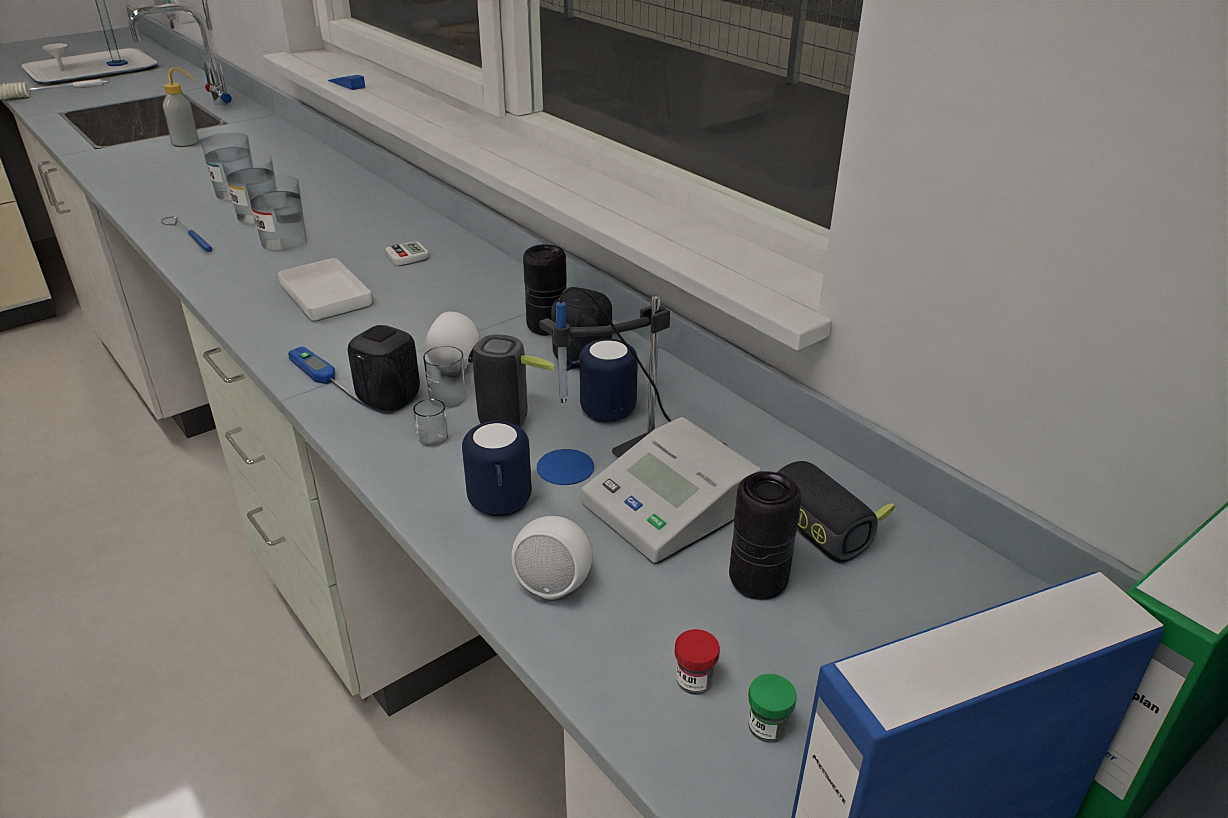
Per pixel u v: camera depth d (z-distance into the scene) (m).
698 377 1.684
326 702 2.194
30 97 3.091
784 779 1.014
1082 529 1.212
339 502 1.794
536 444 1.515
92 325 3.441
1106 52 0.990
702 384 1.665
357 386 1.569
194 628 2.381
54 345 3.542
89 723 2.143
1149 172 0.997
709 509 1.304
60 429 3.093
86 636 2.358
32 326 3.661
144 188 2.428
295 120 2.836
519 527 1.349
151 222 2.247
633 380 1.531
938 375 1.307
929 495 1.370
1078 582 0.813
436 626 2.126
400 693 2.151
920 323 1.301
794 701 1.025
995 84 1.097
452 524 1.354
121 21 3.916
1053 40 1.028
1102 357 1.110
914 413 1.365
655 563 1.289
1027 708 0.748
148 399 2.962
